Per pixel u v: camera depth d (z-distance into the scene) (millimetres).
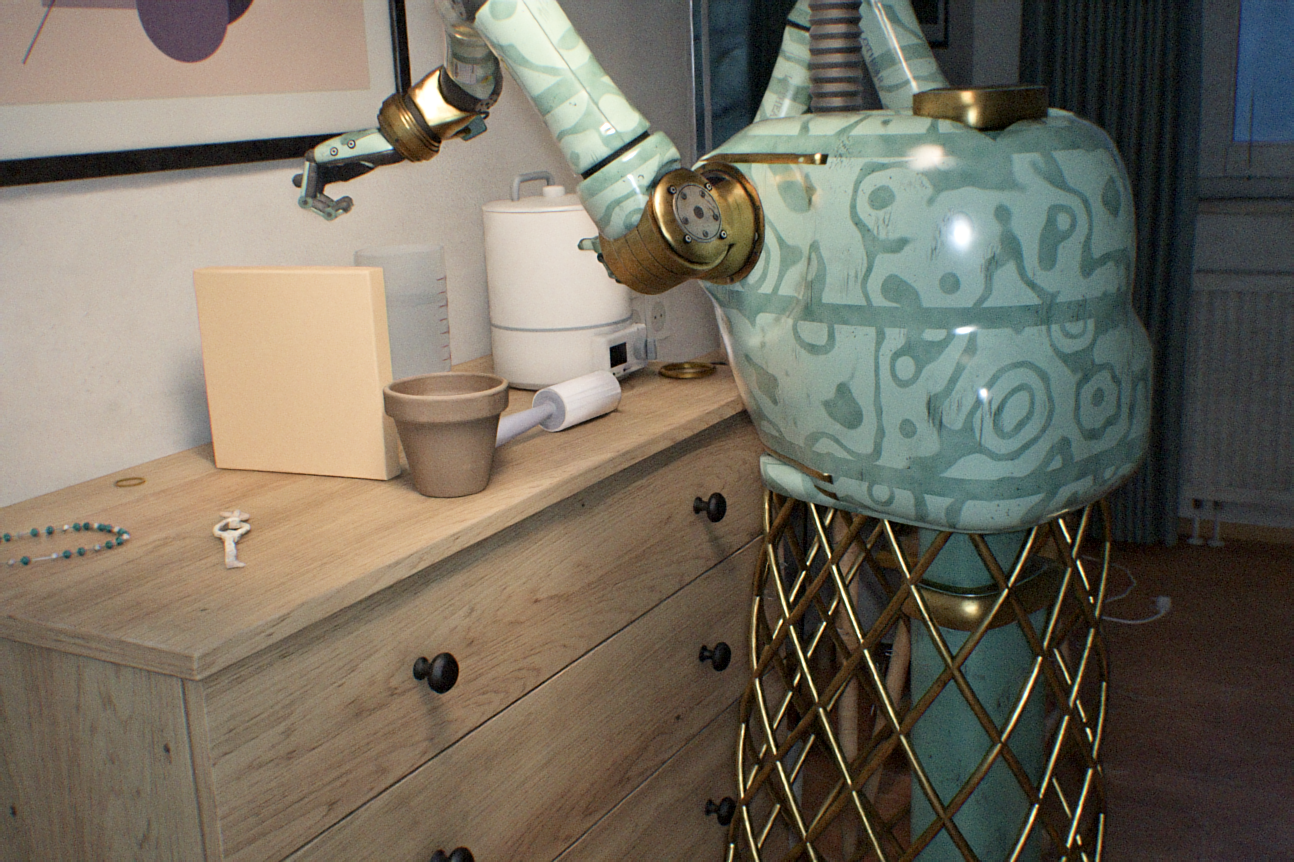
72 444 1439
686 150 2507
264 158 1604
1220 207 3618
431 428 1281
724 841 1782
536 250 1694
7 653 1099
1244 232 3641
